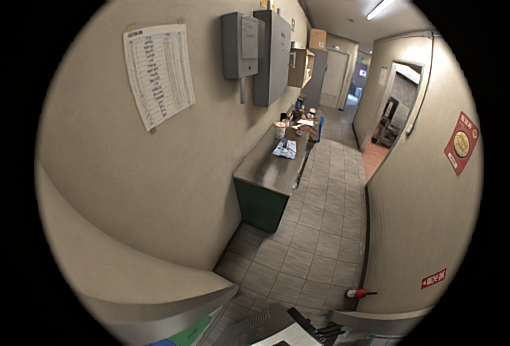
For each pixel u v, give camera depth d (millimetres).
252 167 960
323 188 1867
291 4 717
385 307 324
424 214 492
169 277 315
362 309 547
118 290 72
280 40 627
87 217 138
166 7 131
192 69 356
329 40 2674
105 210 202
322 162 2250
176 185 475
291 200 1740
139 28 120
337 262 1135
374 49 1638
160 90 288
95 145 159
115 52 109
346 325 388
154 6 99
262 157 1033
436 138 456
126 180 269
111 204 223
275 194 853
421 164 668
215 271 1107
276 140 1190
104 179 198
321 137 2806
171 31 206
